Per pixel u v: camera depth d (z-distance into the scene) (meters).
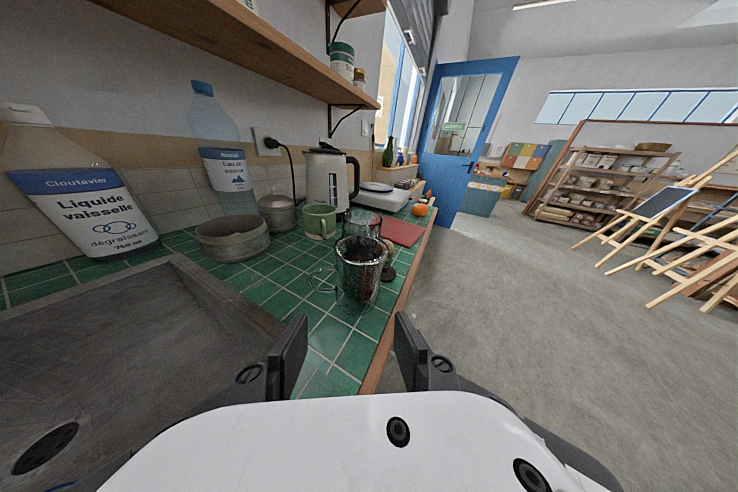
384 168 1.355
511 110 5.082
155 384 0.267
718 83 3.561
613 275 2.048
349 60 0.555
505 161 5.377
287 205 0.427
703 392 0.988
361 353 0.208
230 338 0.338
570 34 3.559
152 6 0.245
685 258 1.534
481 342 1.122
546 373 0.993
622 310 1.527
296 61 0.366
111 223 0.277
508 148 5.319
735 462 0.748
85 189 0.248
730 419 0.886
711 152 2.717
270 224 0.429
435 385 0.064
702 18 3.000
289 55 0.343
